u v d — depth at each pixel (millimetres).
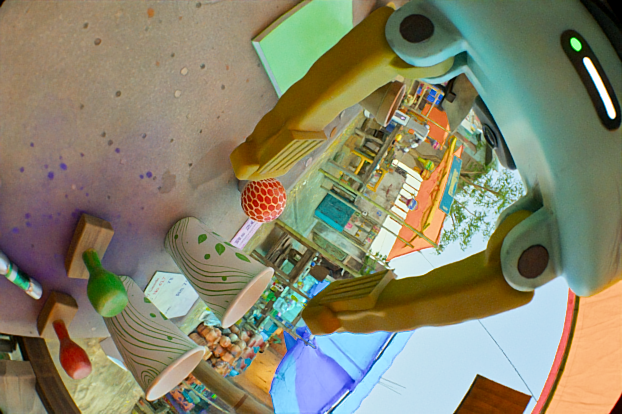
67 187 70
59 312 65
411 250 3854
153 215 158
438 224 3350
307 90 64
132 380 1433
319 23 168
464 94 325
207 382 258
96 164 86
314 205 4937
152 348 104
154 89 98
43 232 57
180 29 82
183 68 106
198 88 129
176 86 111
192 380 2514
